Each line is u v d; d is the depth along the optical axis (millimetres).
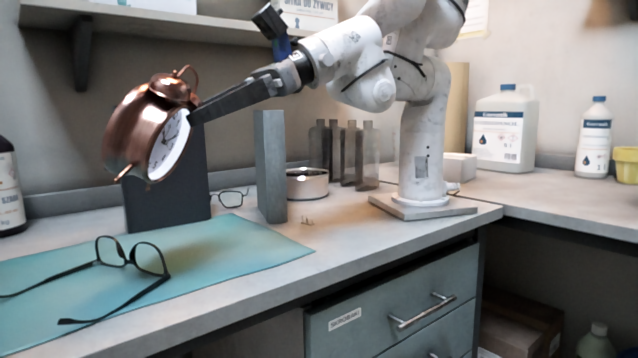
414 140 808
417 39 697
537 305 1291
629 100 1182
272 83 522
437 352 810
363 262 601
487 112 1305
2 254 626
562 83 1320
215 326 453
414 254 748
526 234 1481
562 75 1317
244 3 1097
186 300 469
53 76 843
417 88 745
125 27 825
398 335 714
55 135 860
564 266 1388
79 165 897
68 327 411
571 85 1300
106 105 915
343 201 936
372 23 595
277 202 762
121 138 431
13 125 811
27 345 380
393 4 606
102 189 901
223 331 505
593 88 1252
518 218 909
